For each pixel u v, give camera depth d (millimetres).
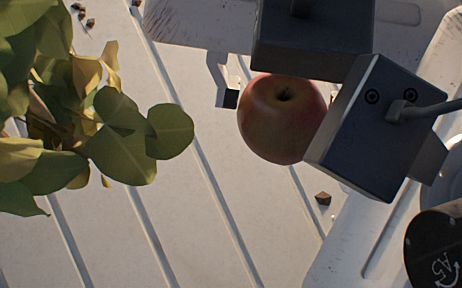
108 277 1057
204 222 1065
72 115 747
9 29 463
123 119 755
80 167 756
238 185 1070
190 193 1069
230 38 782
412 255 619
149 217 1066
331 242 723
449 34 729
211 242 1062
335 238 722
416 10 772
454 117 703
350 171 637
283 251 1060
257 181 1071
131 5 1103
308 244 1061
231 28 778
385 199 642
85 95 768
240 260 1059
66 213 1067
